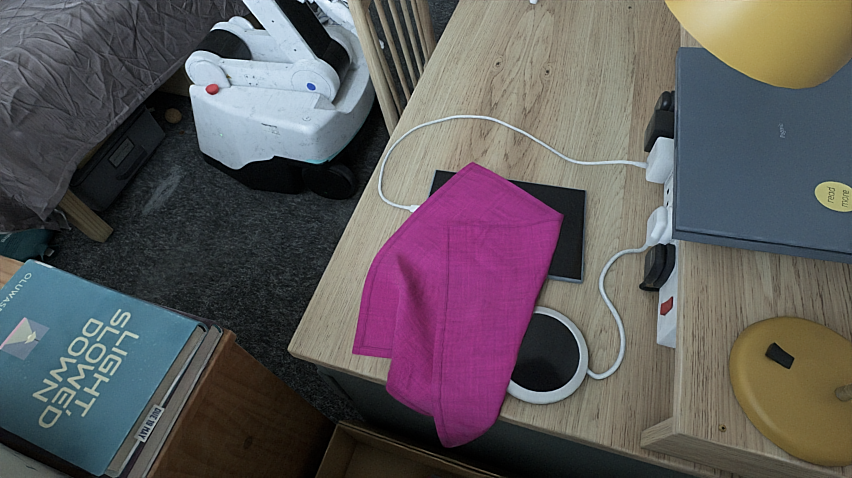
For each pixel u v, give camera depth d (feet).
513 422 1.778
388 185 2.389
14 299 1.457
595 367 1.832
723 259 1.625
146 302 1.442
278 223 5.265
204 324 1.424
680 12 0.727
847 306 1.507
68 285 1.479
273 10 4.058
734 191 1.507
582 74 2.821
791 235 1.380
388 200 2.317
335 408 4.112
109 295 1.455
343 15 3.275
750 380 1.330
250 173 5.126
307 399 4.164
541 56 2.932
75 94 4.395
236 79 4.715
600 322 1.935
